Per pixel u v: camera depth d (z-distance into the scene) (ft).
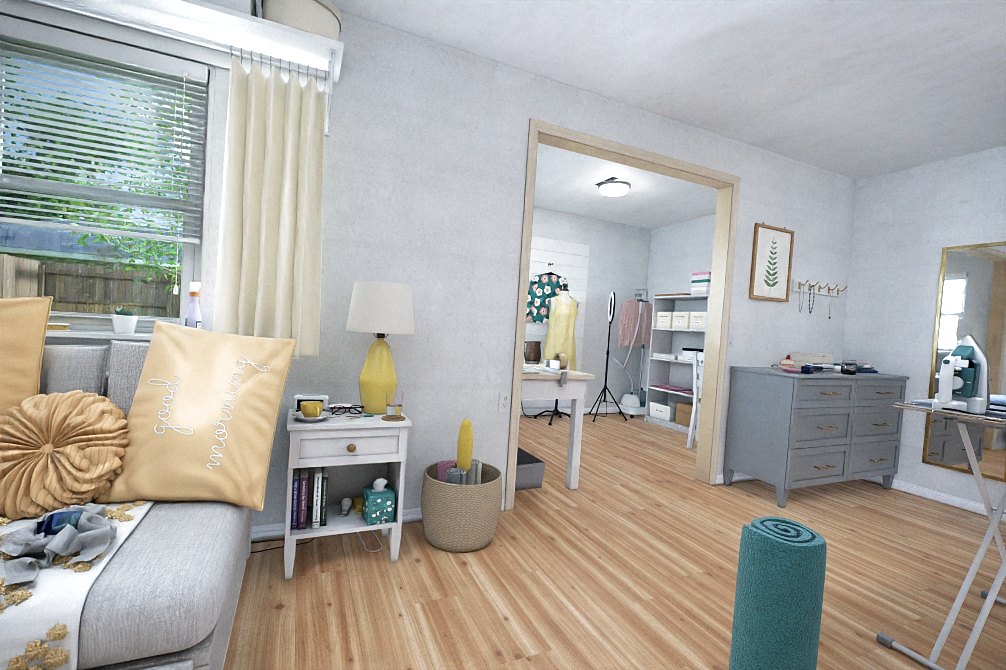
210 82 6.098
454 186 7.578
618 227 18.697
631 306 18.314
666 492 9.814
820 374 9.497
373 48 6.926
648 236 19.370
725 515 8.736
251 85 5.653
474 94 7.628
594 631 5.118
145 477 4.267
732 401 10.450
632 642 4.974
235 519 4.401
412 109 7.221
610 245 18.583
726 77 7.796
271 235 6.049
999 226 9.596
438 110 7.393
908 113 8.569
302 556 6.298
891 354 11.273
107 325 6.017
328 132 6.663
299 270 5.987
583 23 6.660
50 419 4.147
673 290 18.038
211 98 6.113
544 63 7.737
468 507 6.549
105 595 3.039
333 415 6.209
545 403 17.696
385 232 7.159
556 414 16.511
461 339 7.784
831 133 9.592
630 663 4.654
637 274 19.243
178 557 3.494
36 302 4.589
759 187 10.607
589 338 18.419
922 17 6.076
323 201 6.762
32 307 4.550
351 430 5.866
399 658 4.521
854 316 12.072
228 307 5.747
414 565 6.256
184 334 4.836
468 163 7.655
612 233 18.590
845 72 7.422
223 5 5.364
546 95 8.184
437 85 7.363
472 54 7.574
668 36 6.825
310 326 6.355
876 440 10.443
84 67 5.774
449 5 6.460
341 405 6.288
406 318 6.365
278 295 5.883
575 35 6.945
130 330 5.647
